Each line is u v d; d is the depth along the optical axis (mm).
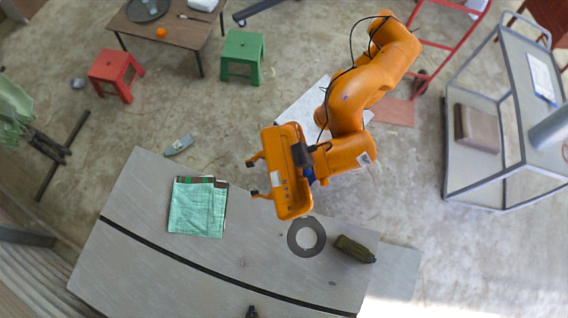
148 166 907
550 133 760
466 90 1769
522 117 948
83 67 2071
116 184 869
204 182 872
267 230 797
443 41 2210
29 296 620
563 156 809
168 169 903
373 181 1580
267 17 2330
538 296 916
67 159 1655
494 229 1318
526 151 857
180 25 1796
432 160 1630
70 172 1608
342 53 2120
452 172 1455
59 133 1757
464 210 1423
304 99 1270
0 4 2279
